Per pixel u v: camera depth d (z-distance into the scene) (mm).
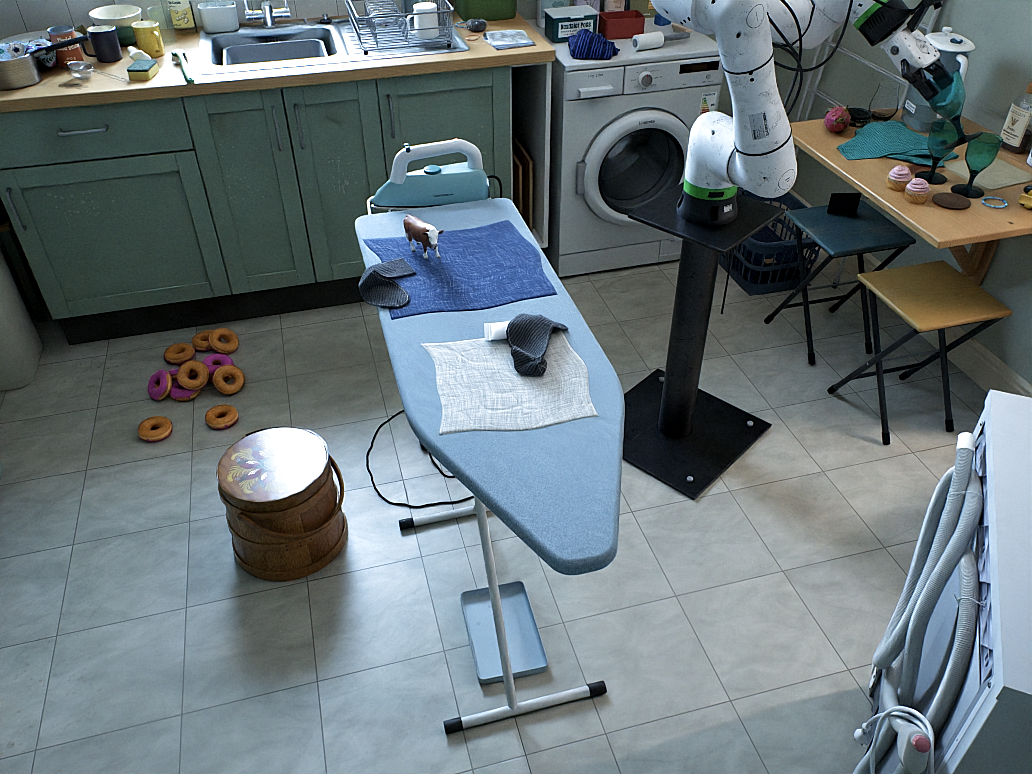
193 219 2861
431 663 2040
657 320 3178
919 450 2609
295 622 2137
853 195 2823
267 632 2115
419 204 2023
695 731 1900
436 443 1351
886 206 2275
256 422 2742
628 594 2193
